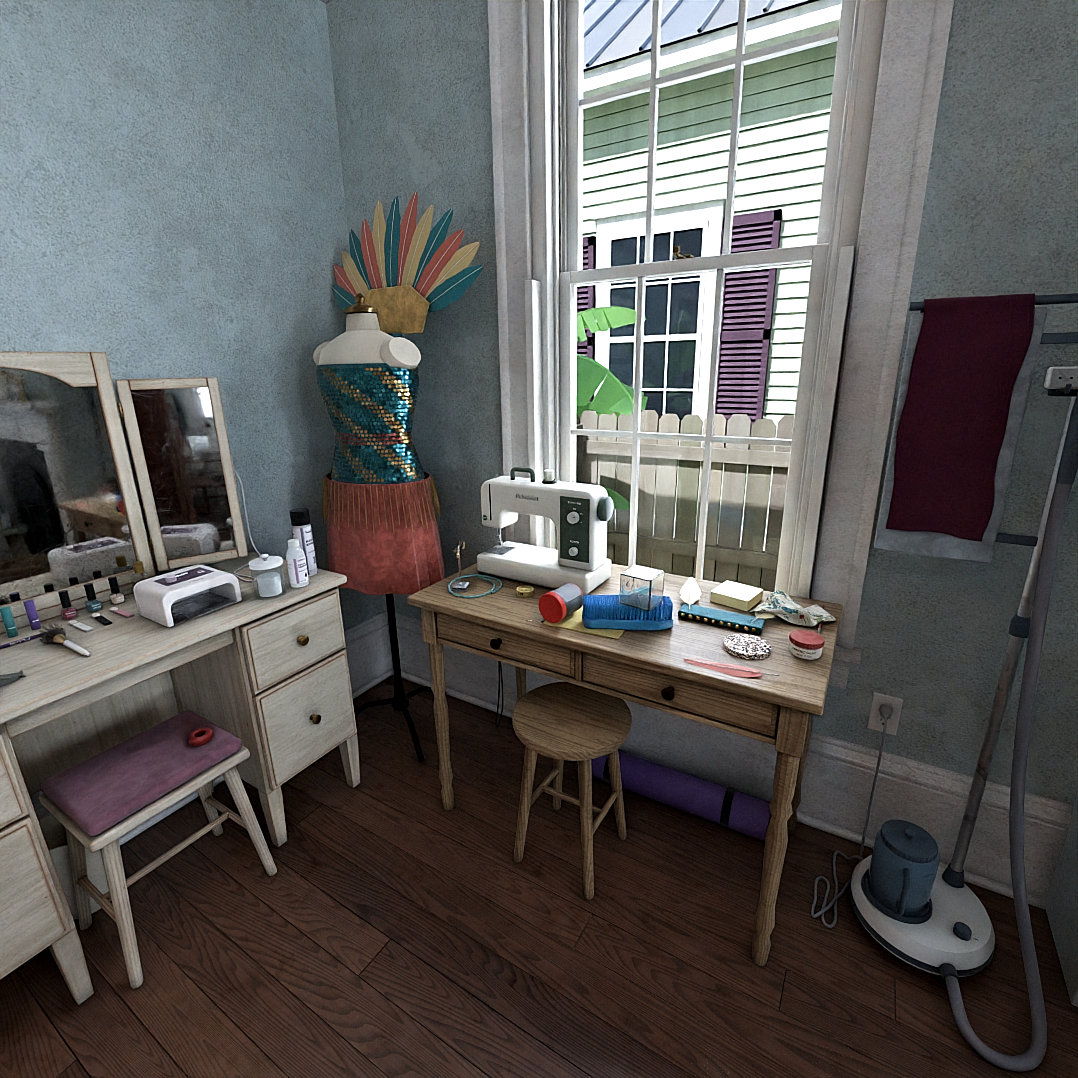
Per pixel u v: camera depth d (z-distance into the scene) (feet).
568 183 5.630
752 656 3.911
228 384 5.843
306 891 4.911
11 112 4.143
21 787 3.545
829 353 4.371
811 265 4.592
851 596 4.835
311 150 6.268
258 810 5.834
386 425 5.706
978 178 3.786
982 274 3.904
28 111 4.223
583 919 4.624
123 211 4.841
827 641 4.146
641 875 5.019
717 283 5.009
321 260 6.575
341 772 6.376
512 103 5.300
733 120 4.763
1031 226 3.711
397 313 6.031
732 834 5.437
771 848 3.904
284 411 6.438
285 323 6.297
